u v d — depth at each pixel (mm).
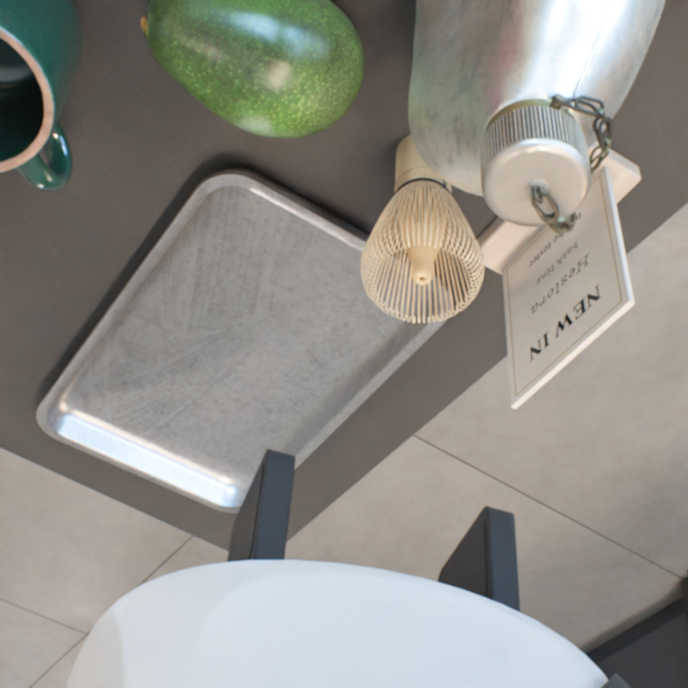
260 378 728
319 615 133
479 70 415
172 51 519
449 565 181
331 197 635
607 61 396
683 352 1784
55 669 2525
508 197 385
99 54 583
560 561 2159
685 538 2091
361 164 619
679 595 2209
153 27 522
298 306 685
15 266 682
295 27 509
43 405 730
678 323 1745
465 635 136
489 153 381
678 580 2177
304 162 620
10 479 2090
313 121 530
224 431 763
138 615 138
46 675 2544
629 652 2171
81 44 557
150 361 723
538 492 2029
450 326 694
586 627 2299
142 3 563
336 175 625
